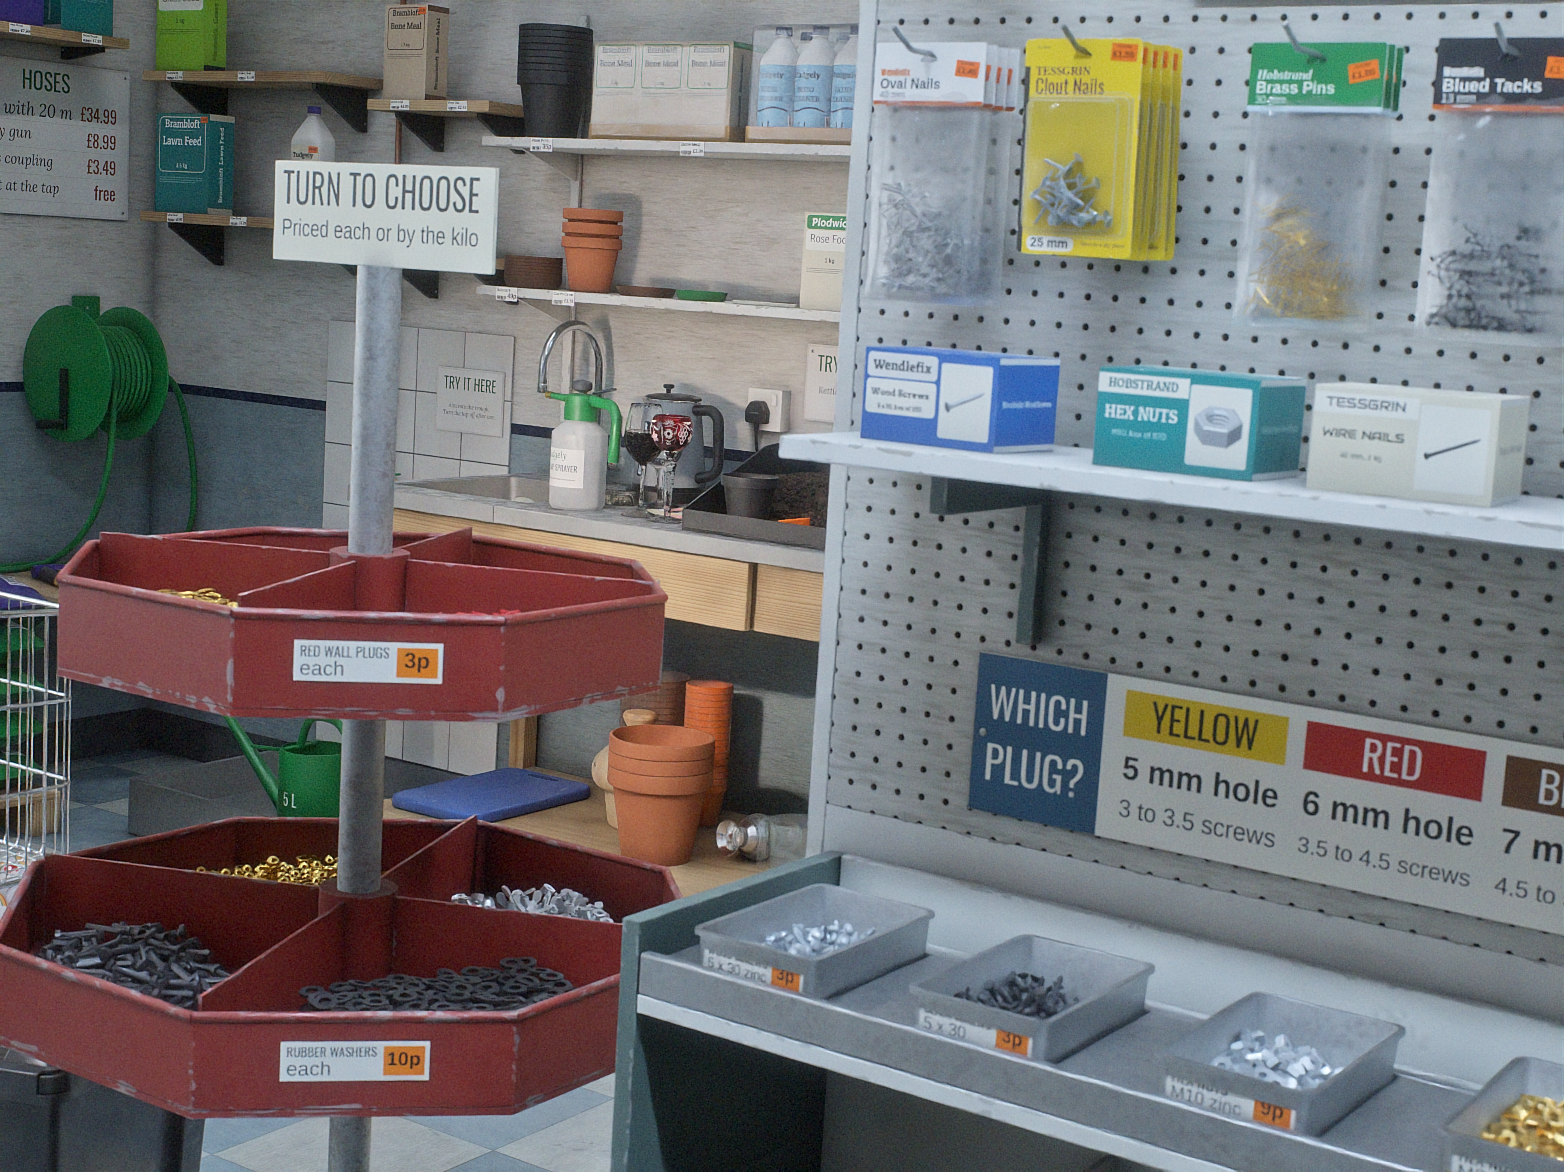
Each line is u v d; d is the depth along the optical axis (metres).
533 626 2.042
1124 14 1.821
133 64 5.689
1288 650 1.788
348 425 5.465
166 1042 1.979
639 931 1.793
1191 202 1.802
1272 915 1.815
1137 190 1.729
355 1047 1.986
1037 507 1.883
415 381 5.326
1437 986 1.742
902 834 2.011
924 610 1.978
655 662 2.203
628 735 4.501
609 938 2.259
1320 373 1.753
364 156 5.369
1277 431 1.663
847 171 4.601
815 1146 2.064
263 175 5.570
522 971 2.224
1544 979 1.694
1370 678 1.751
